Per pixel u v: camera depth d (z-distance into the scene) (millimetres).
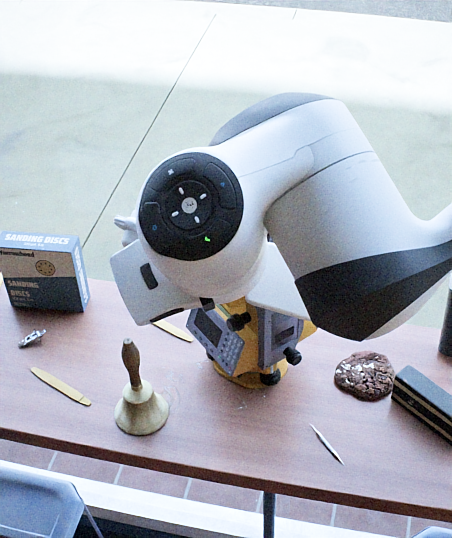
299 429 1129
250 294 684
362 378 1173
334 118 532
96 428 1141
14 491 1419
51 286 1287
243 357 1103
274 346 1104
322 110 531
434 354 1226
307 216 520
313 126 524
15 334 1286
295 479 1067
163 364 1230
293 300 680
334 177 517
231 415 1152
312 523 2029
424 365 1210
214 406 1165
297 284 547
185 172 493
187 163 494
